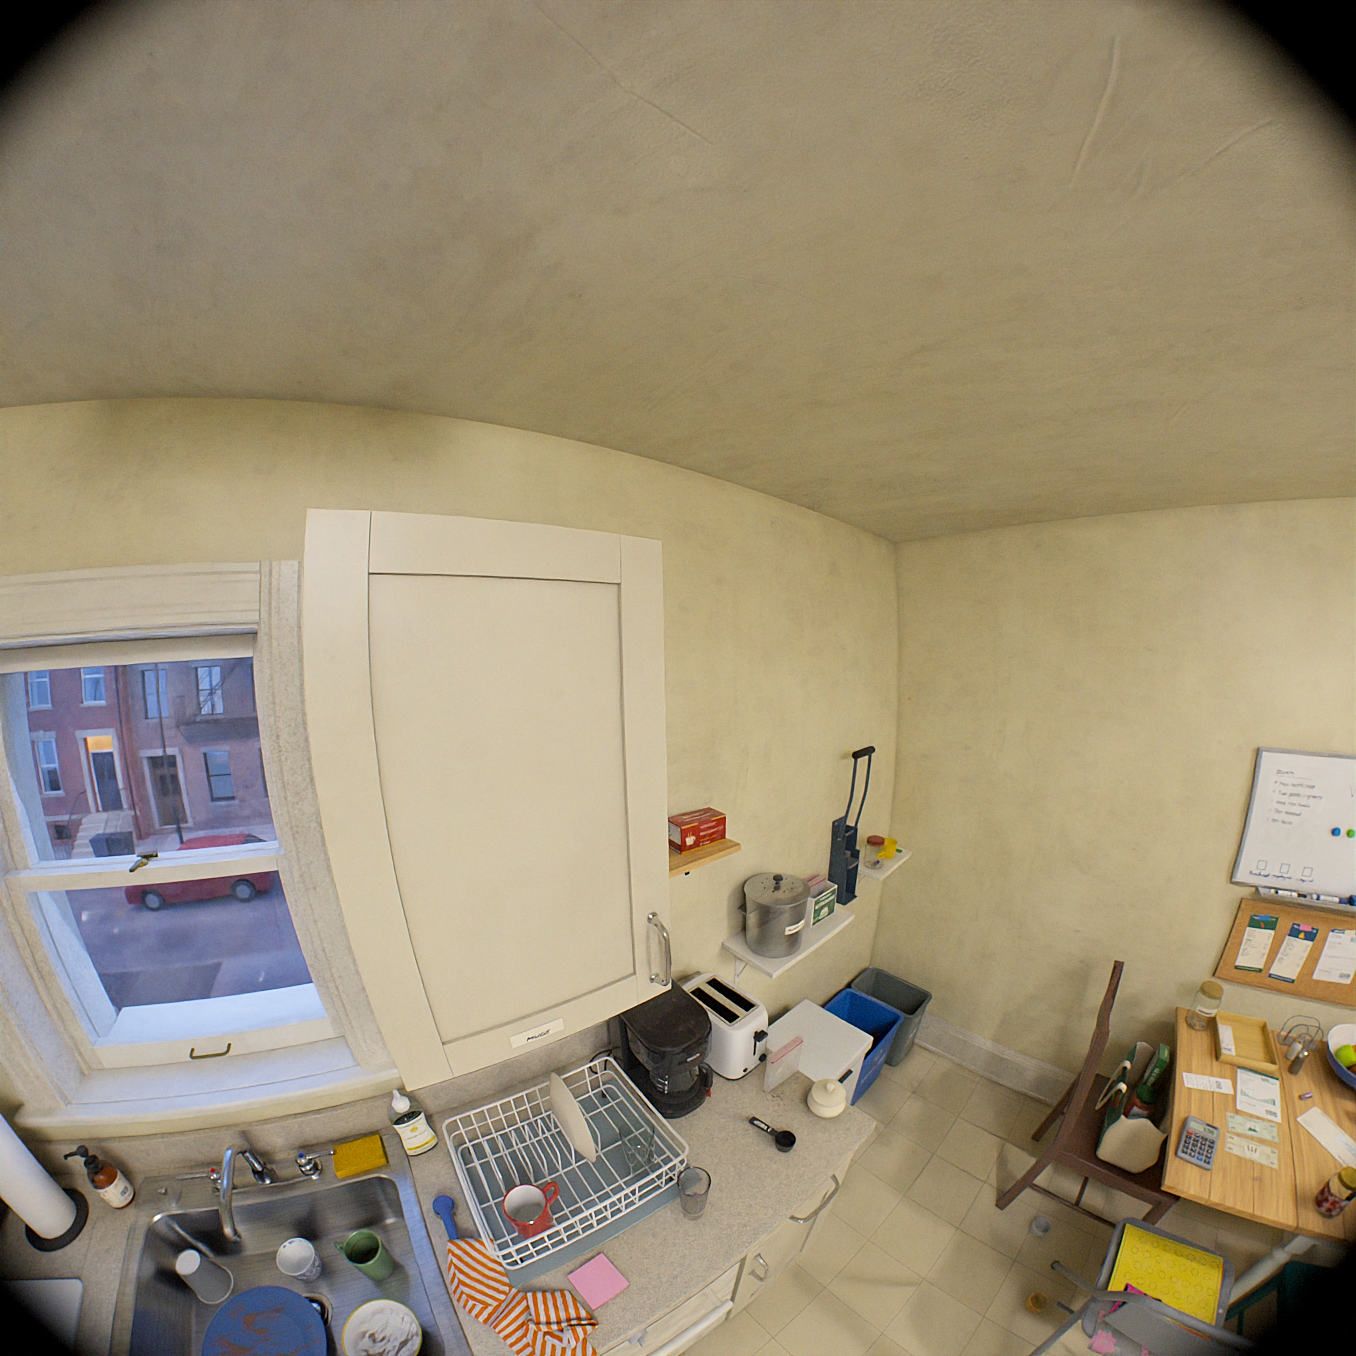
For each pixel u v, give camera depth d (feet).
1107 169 0.478
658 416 2.570
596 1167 1.965
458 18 0.320
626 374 2.087
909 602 5.630
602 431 2.747
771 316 1.597
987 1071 4.259
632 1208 1.633
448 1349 0.670
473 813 1.603
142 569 1.373
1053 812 4.112
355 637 1.310
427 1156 1.872
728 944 3.913
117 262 0.538
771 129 0.700
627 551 1.931
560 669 1.801
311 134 0.501
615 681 1.958
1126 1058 2.390
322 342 1.414
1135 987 2.978
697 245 1.200
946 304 1.334
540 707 1.756
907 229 0.996
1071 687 3.951
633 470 3.157
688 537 3.495
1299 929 1.576
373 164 0.673
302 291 1.084
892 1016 4.846
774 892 3.713
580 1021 1.871
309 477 1.908
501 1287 1.073
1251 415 1.168
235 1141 1.365
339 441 1.978
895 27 0.327
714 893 3.868
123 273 0.592
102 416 1.117
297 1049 1.996
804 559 4.417
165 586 1.465
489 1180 1.774
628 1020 2.615
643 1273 1.250
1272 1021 1.539
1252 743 2.288
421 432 2.253
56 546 1.073
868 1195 2.986
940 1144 3.415
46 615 1.055
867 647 5.265
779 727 4.268
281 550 1.866
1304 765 1.801
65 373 0.805
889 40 0.366
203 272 0.787
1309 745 1.778
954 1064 4.648
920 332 1.556
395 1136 1.961
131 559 1.361
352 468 2.045
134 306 0.746
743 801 4.017
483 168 0.792
